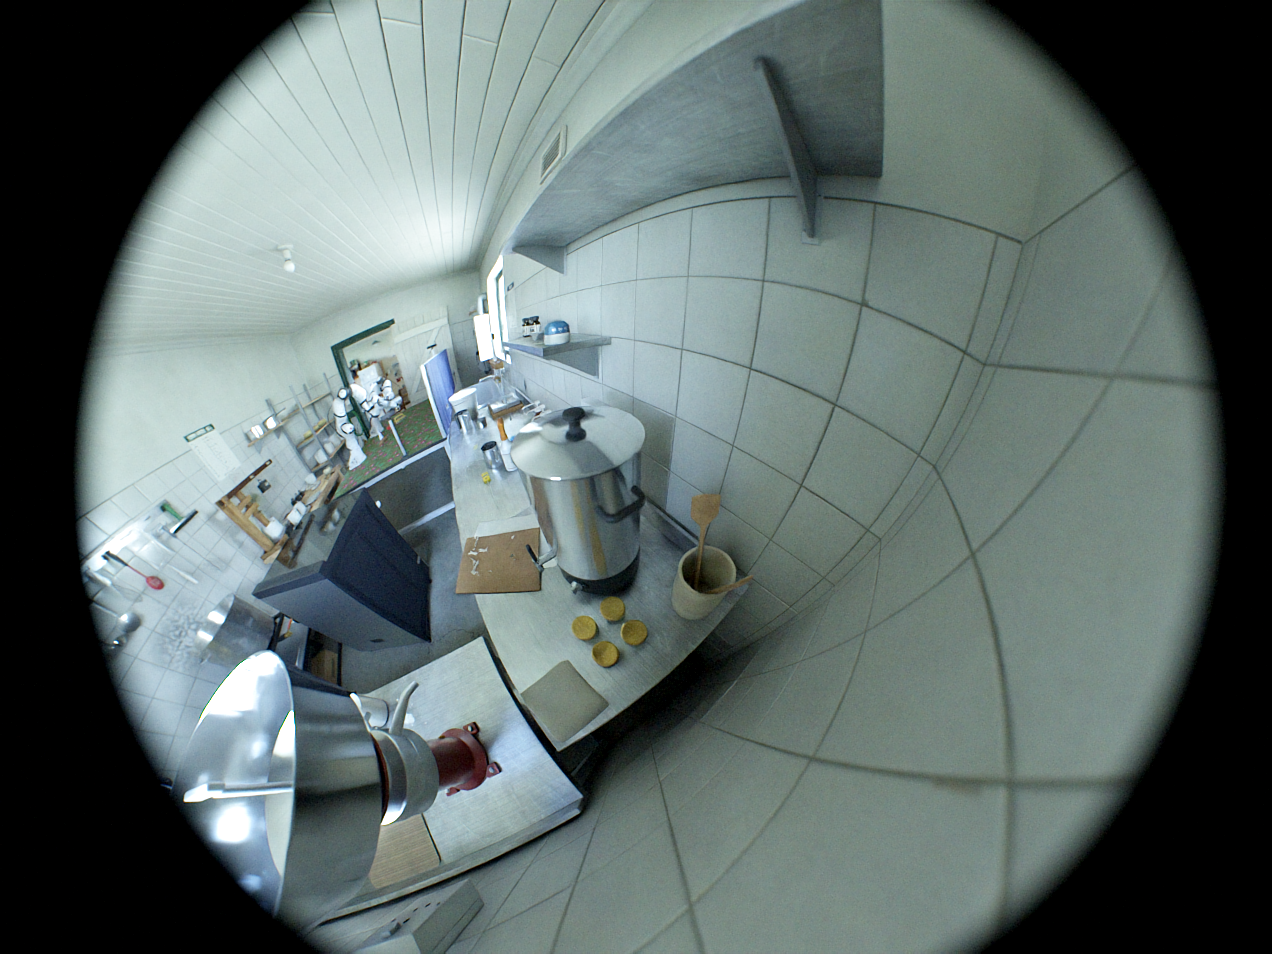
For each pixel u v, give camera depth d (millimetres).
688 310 374
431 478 2124
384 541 781
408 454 1145
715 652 889
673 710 645
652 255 355
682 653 442
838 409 260
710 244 268
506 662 370
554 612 500
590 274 509
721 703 367
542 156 309
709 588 573
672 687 948
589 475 310
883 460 226
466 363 2627
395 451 1174
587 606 526
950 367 105
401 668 613
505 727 285
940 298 80
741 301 295
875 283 137
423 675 305
